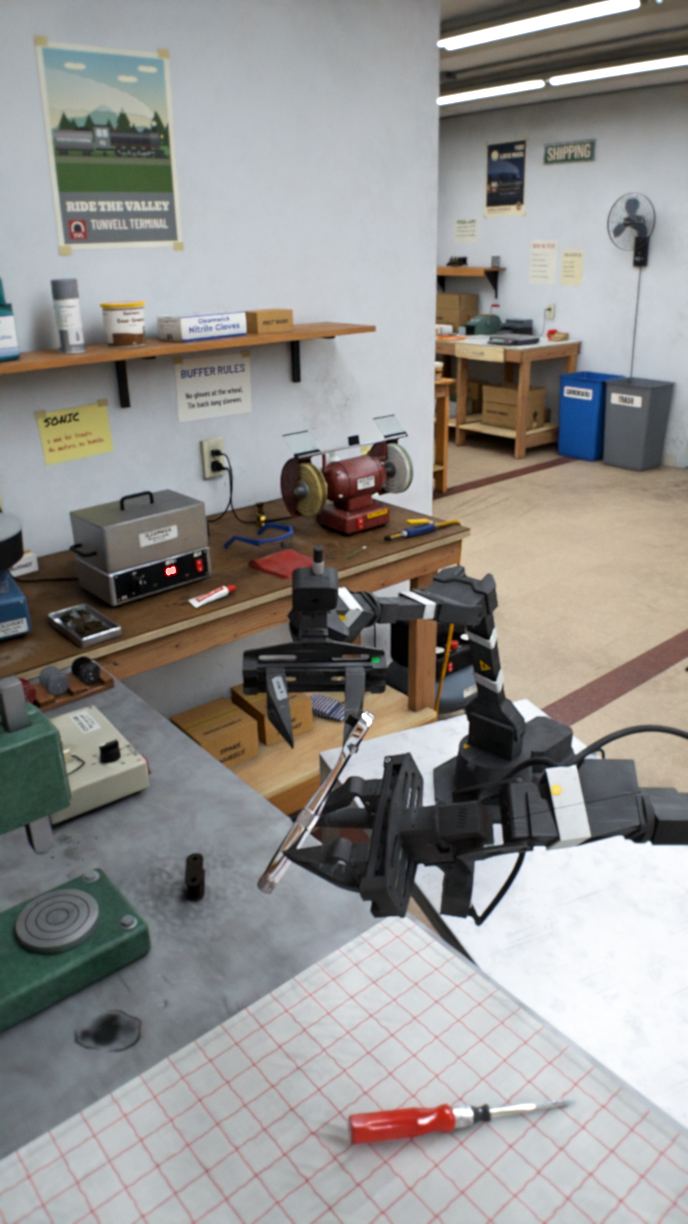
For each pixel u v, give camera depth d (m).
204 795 1.292
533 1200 0.720
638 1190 0.723
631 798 0.681
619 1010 1.026
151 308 2.316
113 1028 0.900
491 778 1.384
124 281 2.244
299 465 2.321
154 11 2.075
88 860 1.157
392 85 2.597
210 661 2.811
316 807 0.749
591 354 6.933
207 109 2.244
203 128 2.253
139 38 2.073
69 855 1.167
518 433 6.814
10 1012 0.892
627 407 6.379
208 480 2.600
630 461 6.501
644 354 6.562
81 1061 0.862
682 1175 0.734
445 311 7.661
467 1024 0.896
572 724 3.137
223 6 2.183
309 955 0.994
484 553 4.863
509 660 3.626
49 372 2.188
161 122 2.174
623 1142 0.766
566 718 3.177
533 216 6.995
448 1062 0.853
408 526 2.485
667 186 6.041
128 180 2.166
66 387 2.229
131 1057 0.867
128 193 2.176
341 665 0.875
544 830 0.662
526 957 1.111
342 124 2.526
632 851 1.300
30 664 1.712
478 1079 0.834
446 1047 0.870
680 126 5.841
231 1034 0.891
